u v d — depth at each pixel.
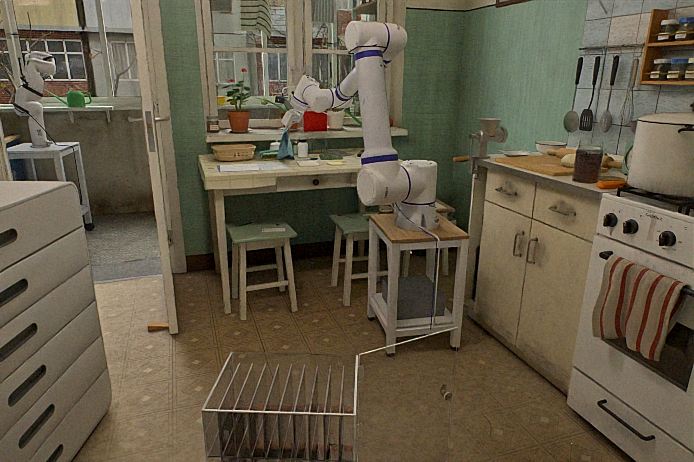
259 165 2.565
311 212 3.272
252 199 3.113
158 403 1.862
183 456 1.604
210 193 2.925
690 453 1.356
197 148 2.912
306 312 2.589
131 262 3.265
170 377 2.023
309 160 2.736
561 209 1.774
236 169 2.444
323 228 3.335
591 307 1.638
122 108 4.167
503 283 2.147
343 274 3.091
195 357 2.168
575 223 1.716
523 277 2.014
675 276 1.343
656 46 1.906
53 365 1.465
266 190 2.451
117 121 4.201
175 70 2.749
